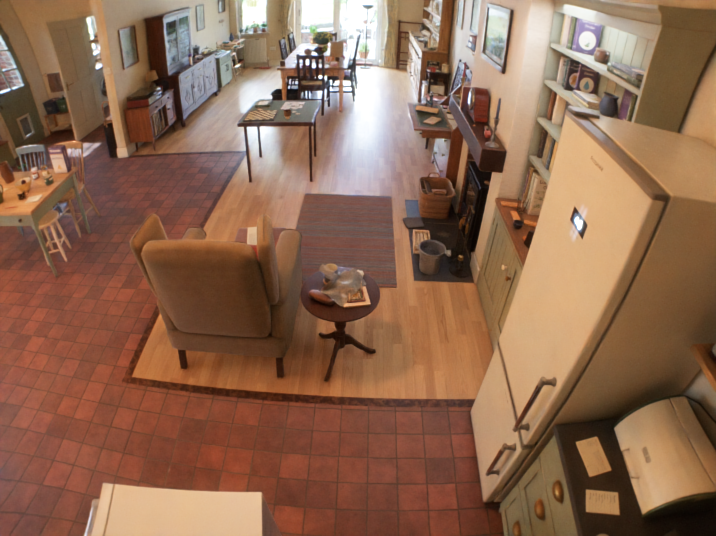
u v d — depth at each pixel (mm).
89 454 2073
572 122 1275
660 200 866
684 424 1180
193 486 2033
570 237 1323
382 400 2559
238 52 9171
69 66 5320
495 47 2808
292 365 2746
